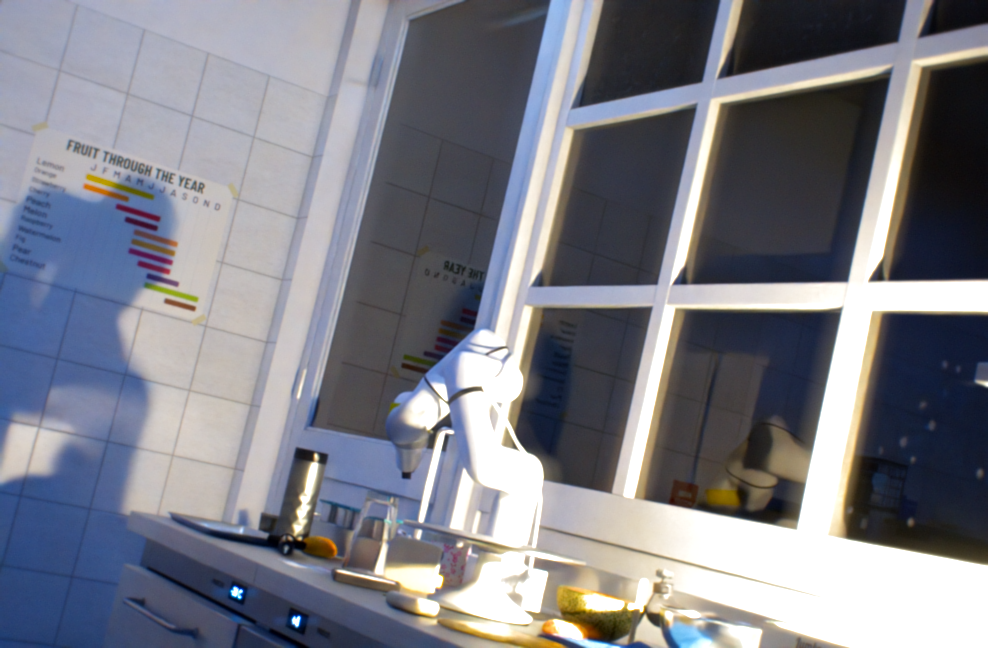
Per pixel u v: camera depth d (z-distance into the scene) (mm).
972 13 2549
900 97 2609
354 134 4557
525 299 3521
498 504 2719
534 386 5010
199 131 4385
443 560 2868
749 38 3071
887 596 2348
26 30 4124
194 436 4398
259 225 4488
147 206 4309
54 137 4169
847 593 2421
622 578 2697
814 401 5652
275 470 4432
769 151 2930
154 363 4331
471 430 2677
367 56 4574
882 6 2748
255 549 2672
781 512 5579
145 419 4321
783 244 2823
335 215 4530
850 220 2683
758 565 2614
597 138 5120
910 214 5674
